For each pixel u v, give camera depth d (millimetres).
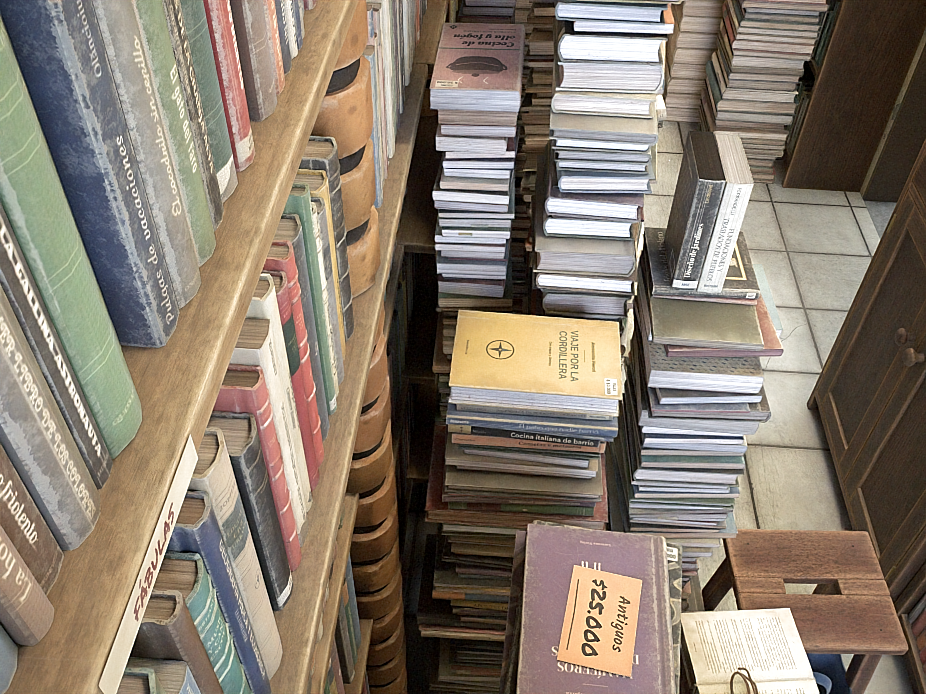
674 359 1125
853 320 2168
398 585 1381
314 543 699
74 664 280
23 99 249
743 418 1160
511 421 1087
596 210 1100
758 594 1626
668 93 3421
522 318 1143
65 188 323
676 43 3274
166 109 362
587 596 865
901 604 1885
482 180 1140
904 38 2774
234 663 515
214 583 478
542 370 1078
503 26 1146
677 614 878
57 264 277
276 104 524
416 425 2088
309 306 668
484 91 1031
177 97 367
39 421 273
